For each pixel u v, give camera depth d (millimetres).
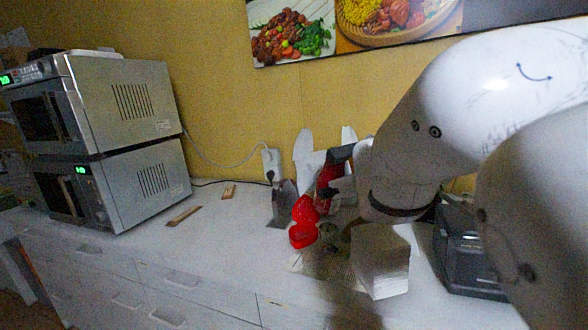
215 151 1415
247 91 1203
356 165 406
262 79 1150
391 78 931
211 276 706
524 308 64
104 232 980
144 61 995
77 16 1523
